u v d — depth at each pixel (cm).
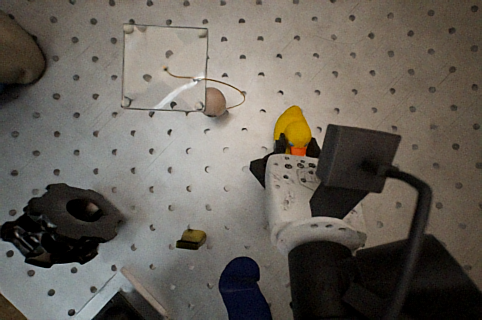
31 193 38.2
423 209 9.0
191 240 34.5
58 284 37.6
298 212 18.4
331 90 38.6
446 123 38.3
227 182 38.1
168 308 37.3
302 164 23.6
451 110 39.3
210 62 38.9
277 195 19.9
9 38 34.0
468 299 9.6
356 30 39.0
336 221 16.7
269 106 38.5
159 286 37.5
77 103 38.7
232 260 37.4
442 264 10.8
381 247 13.6
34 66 37.2
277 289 37.4
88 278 37.6
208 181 38.1
